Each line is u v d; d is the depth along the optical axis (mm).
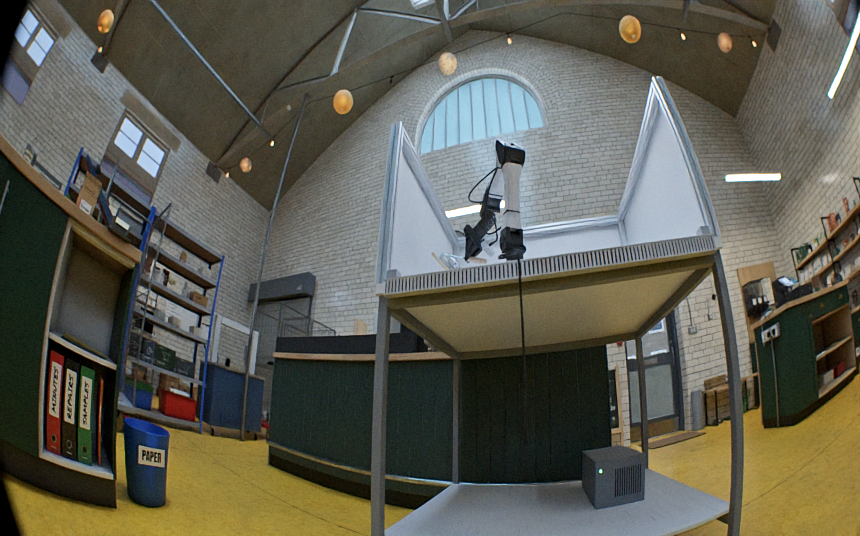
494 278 829
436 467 1831
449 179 5758
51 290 314
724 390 2938
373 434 853
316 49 5609
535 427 1703
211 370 2875
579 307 1077
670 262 692
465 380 1945
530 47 6183
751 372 2757
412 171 1405
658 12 3699
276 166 7006
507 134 5616
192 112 4635
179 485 1028
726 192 3645
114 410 557
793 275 2513
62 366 348
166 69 3601
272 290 6341
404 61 6984
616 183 4551
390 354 2147
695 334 3394
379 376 903
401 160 1283
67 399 347
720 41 2319
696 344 3348
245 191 6871
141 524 505
